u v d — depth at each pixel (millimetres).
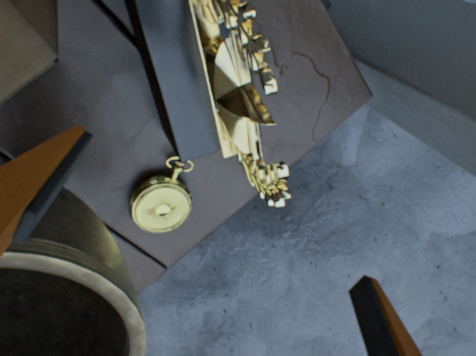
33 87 267
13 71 141
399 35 382
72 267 163
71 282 263
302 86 328
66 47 262
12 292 261
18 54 139
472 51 322
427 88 326
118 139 302
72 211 195
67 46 262
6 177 70
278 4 290
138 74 284
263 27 295
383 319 104
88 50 267
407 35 376
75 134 93
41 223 172
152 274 375
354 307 114
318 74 327
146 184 316
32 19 146
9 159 287
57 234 171
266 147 346
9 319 253
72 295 260
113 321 234
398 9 405
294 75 321
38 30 145
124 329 221
